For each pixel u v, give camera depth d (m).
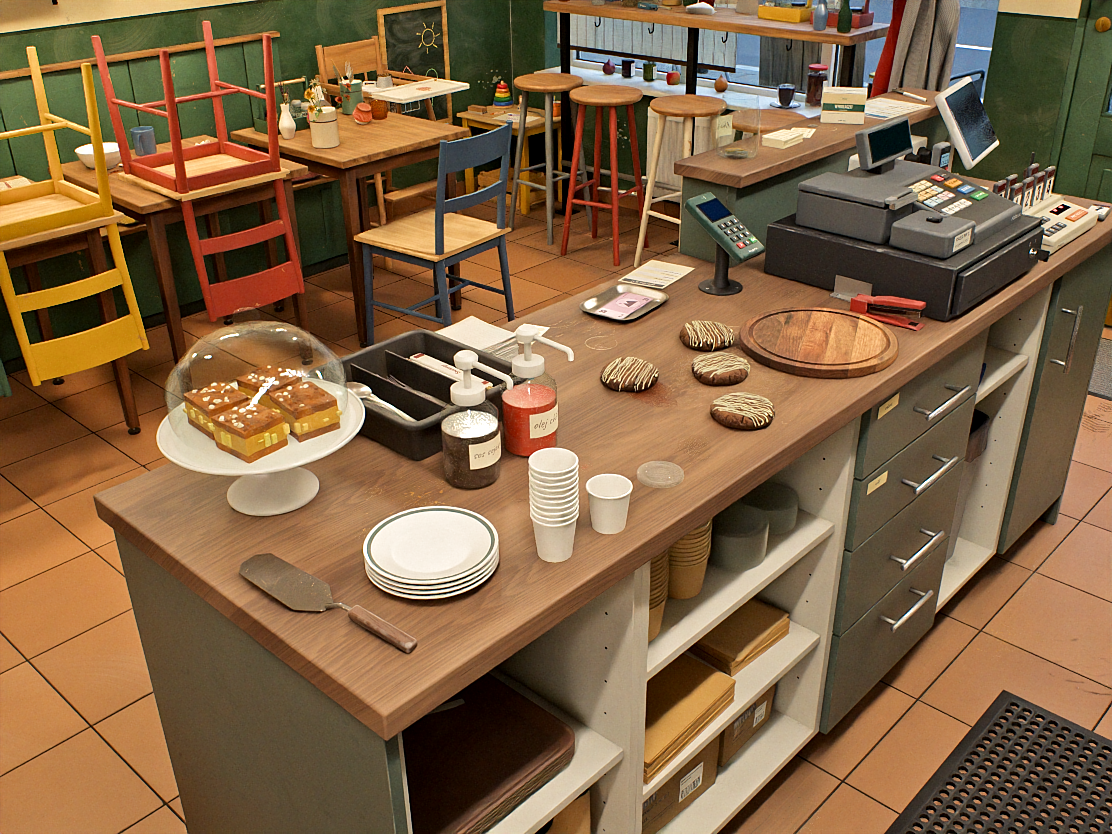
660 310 2.128
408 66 5.472
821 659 2.147
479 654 1.246
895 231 2.086
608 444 1.662
